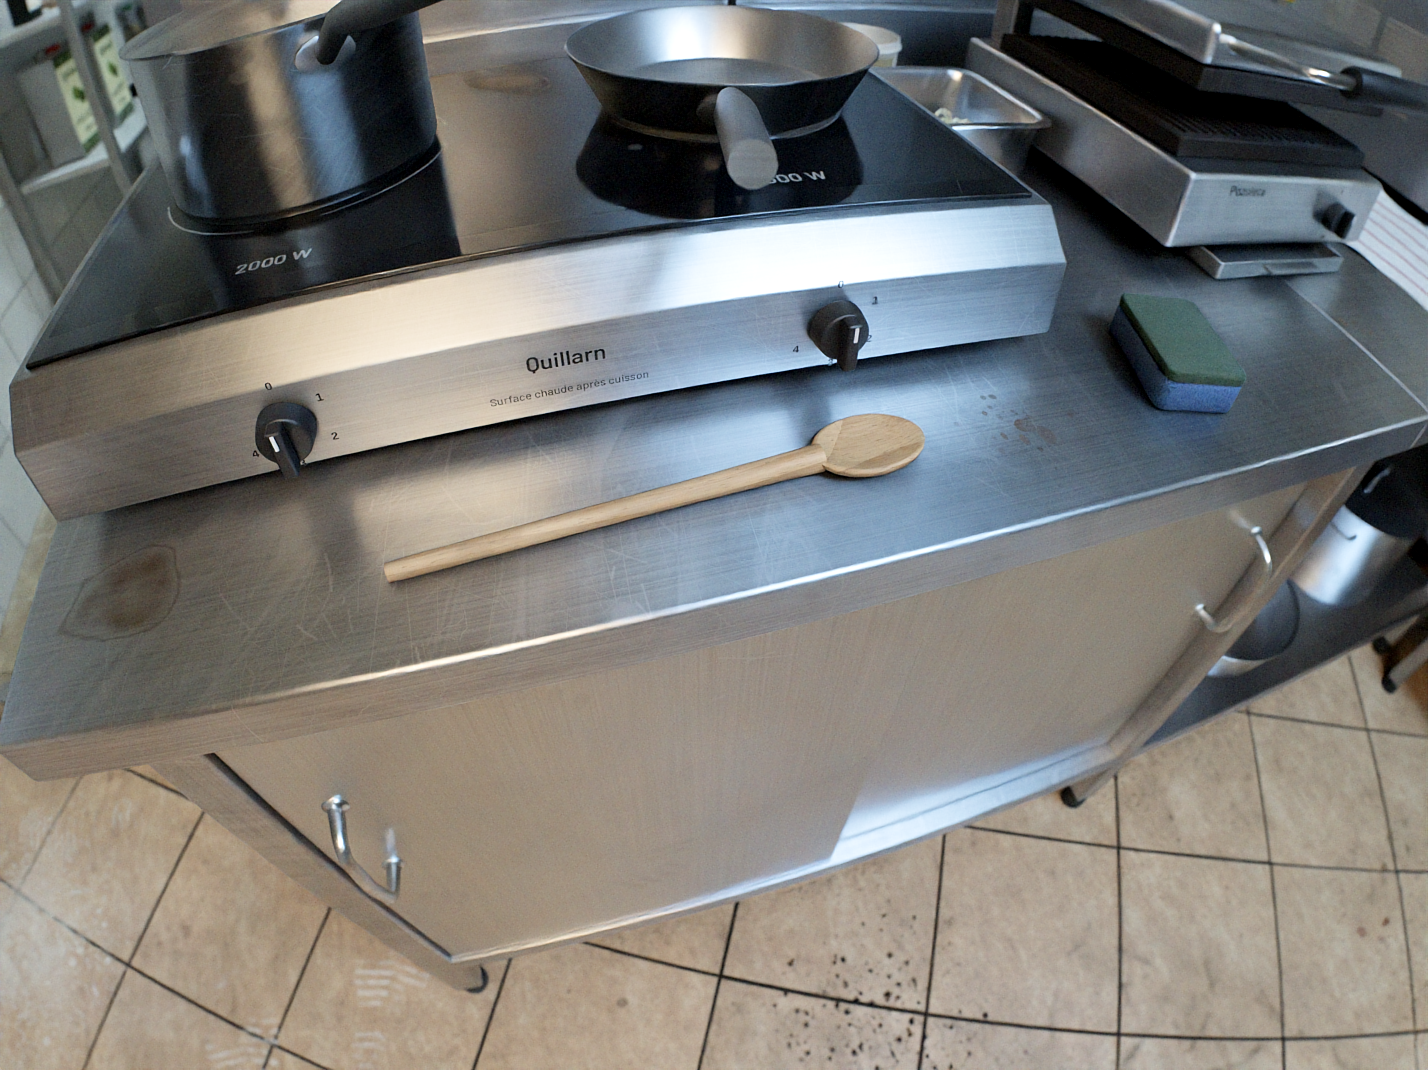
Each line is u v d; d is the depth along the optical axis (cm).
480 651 35.0
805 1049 96.2
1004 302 47.1
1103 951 103.8
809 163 47.4
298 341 37.0
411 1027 95.7
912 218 44.1
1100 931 105.9
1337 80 42.3
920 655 63.6
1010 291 46.6
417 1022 96.3
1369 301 61.0
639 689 50.0
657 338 42.0
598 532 39.8
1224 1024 94.1
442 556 37.1
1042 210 46.0
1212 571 72.3
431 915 72.1
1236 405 48.5
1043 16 85.9
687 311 41.4
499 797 56.1
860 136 51.0
